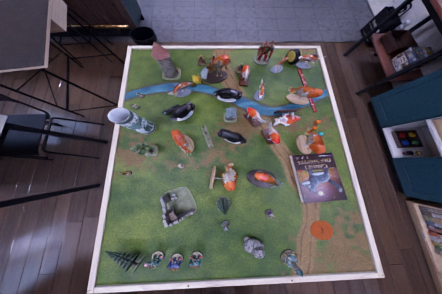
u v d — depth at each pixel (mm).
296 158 502
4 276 1119
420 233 1249
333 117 572
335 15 1966
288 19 1923
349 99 1620
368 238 456
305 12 1966
